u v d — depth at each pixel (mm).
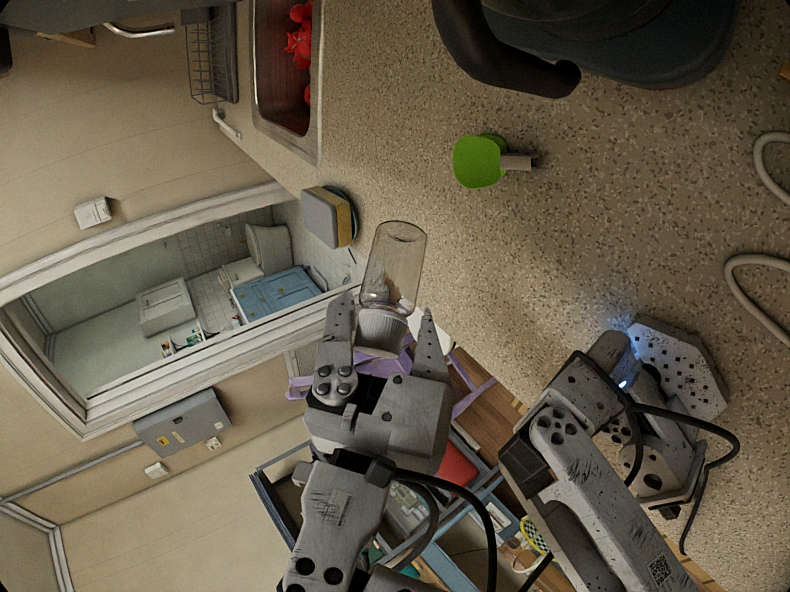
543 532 138
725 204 131
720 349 156
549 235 243
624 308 210
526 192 245
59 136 672
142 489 1806
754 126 101
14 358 842
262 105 654
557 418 140
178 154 1008
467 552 1851
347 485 110
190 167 1068
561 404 151
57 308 2575
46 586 911
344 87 379
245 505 1934
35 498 1150
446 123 281
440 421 141
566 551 125
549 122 206
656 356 185
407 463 137
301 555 89
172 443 1665
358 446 138
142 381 1511
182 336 2975
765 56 78
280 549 1750
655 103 143
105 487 1551
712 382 153
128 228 997
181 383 1583
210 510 1850
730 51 93
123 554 1425
